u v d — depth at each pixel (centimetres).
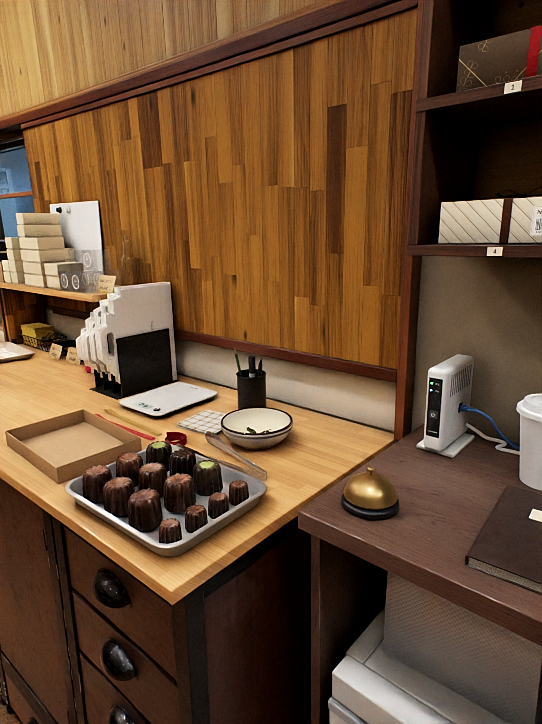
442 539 67.4
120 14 144.5
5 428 121.5
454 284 98.4
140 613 79.2
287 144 113.2
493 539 64.8
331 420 121.6
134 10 140.4
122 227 162.0
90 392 146.6
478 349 97.9
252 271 128.3
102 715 98.1
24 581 113.6
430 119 74.9
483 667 73.5
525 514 70.2
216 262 136.4
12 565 117.1
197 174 134.2
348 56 99.7
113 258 169.1
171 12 131.4
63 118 171.1
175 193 141.6
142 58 142.3
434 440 90.3
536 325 90.3
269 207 120.3
